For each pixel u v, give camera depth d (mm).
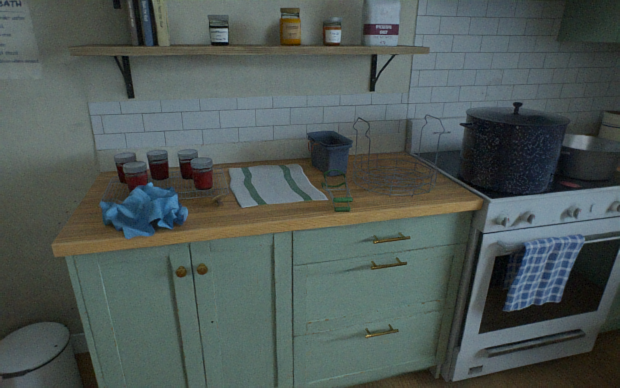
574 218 1502
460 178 1558
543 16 1857
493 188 1431
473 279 1512
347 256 1375
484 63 1870
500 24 1817
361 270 1423
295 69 1665
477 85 1904
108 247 1103
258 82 1646
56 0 1369
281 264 1318
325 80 1715
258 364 1465
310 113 1747
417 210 1328
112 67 1488
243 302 1345
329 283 1408
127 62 1488
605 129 2023
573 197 1460
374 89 1780
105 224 1167
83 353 1891
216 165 1694
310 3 1583
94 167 1605
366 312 1498
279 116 1716
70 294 1780
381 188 1432
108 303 1219
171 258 1208
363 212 1277
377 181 1508
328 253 1349
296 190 1436
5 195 1559
